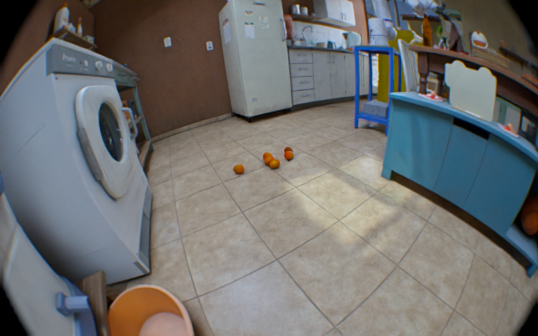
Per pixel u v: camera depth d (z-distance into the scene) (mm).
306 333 357
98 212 351
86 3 534
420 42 1800
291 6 1995
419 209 660
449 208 609
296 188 923
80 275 346
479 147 380
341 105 2569
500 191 305
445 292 317
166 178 1163
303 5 2158
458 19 872
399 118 700
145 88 1716
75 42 533
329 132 1569
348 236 627
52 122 195
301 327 374
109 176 414
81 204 312
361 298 415
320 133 1563
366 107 1489
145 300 374
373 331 316
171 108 2006
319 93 2402
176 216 817
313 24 2404
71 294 173
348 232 643
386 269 475
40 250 212
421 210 652
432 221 583
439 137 547
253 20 1483
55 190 247
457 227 506
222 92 2270
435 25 2957
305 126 1768
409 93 732
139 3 1102
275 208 813
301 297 456
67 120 242
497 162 307
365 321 349
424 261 449
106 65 488
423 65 726
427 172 649
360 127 1640
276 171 1085
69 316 112
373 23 1053
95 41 1022
